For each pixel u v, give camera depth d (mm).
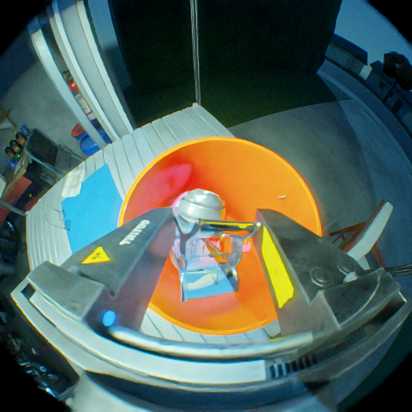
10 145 474
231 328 118
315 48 2431
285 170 198
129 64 1580
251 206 328
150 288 56
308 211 177
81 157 1435
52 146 910
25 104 426
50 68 204
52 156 890
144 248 55
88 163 535
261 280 220
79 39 183
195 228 64
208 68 2419
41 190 1237
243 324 122
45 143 795
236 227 75
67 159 1128
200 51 1973
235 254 92
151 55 1653
